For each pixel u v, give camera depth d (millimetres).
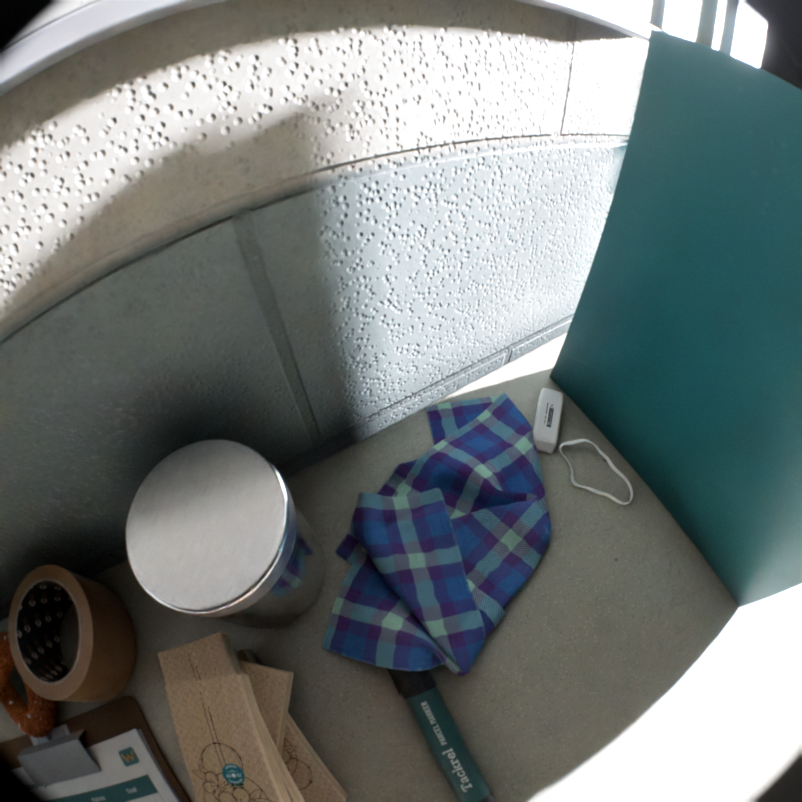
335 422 297
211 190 132
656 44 111
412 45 123
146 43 74
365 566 246
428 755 173
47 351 130
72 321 131
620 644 205
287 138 133
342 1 95
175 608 142
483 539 251
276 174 143
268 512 171
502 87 158
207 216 140
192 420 214
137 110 92
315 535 246
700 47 91
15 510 165
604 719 175
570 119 193
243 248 160
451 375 340
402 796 156
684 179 148
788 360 134
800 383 131
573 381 313
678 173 150
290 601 197
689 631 201
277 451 282
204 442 194
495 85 155
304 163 146
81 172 94
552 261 298
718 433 195
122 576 237
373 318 240
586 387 301
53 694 136
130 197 114
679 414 221
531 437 287
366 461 297
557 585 235
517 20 127
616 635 209
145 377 175
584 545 250
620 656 200
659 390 231
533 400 327
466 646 200
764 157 100
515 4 118
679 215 163
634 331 232
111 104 84
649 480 269
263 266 173
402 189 182
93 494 202
